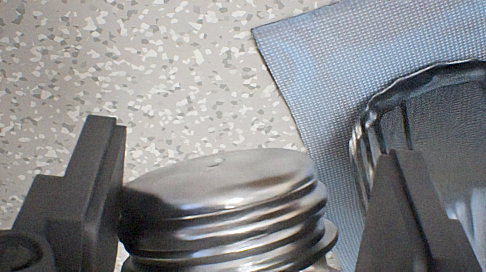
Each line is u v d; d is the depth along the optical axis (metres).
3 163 0.351
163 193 0.149
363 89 0.331
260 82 0.327
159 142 0.347
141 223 0.151
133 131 0.342
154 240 0.148
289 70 0.320
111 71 0.318
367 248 0.164
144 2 0.296
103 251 0.141
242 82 0.326
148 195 0.151
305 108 0.336
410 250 0.133
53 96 0.325
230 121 0.341
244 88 0.329
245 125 0.343
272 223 0.146
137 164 0.356
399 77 0.328
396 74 0.327
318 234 0.157
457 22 0.310
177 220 0.146
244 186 0.146
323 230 0.160
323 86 0.328
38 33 0.303
